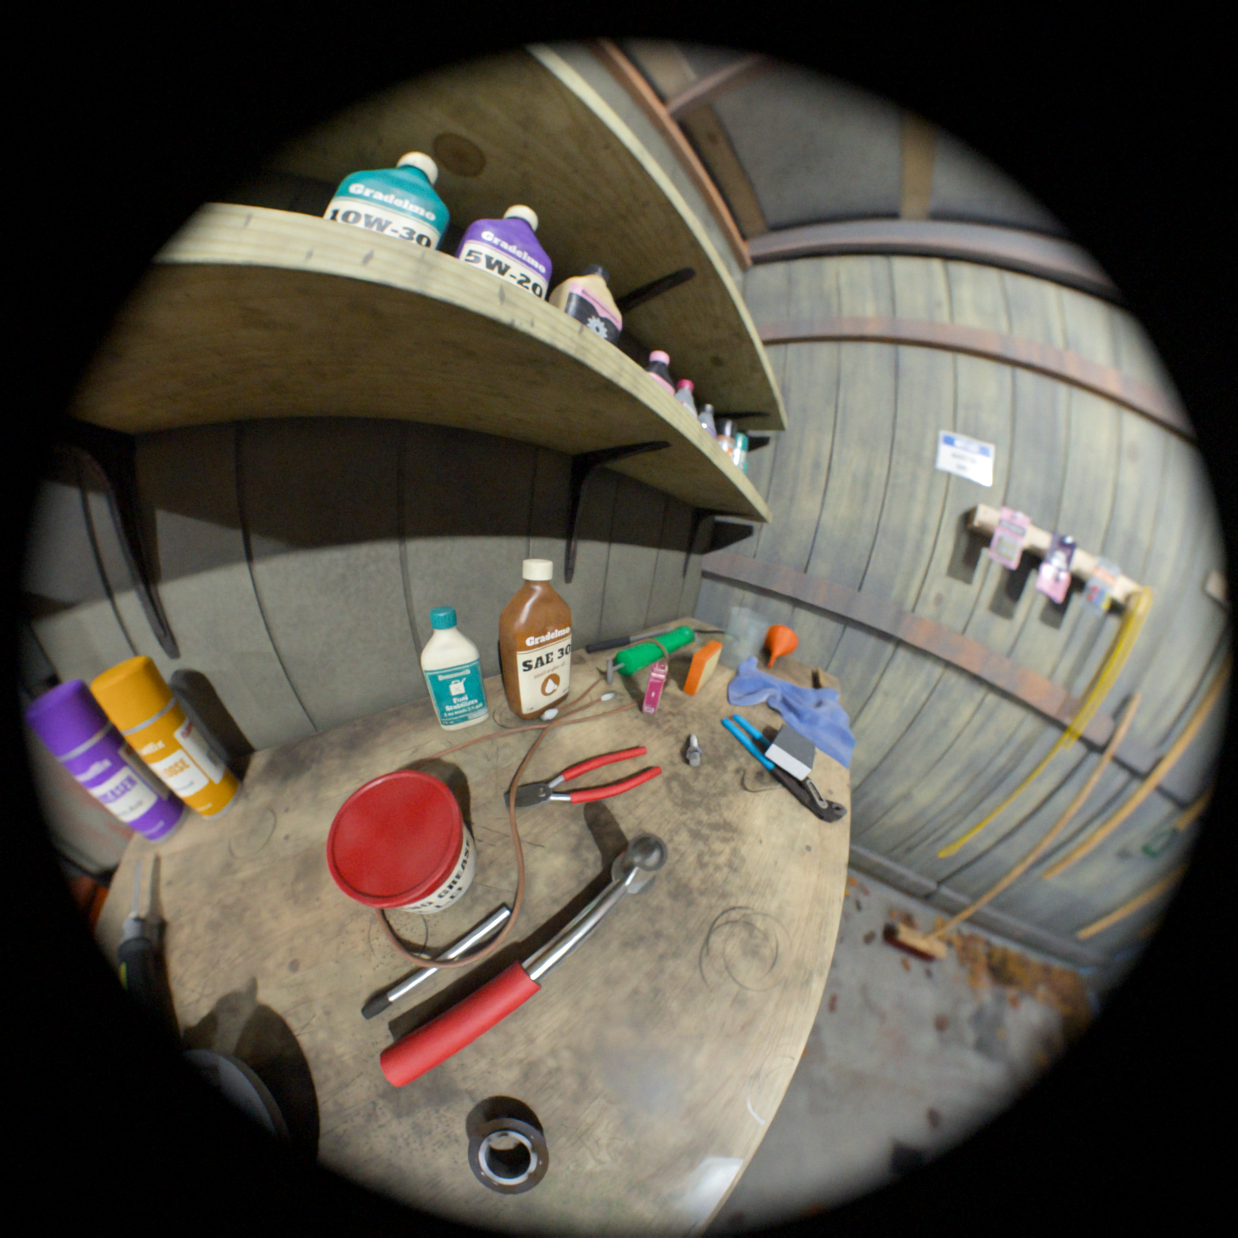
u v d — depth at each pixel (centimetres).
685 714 41.4
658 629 79.3
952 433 22.9
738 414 54.0
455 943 8.7
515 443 29.4
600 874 17.1
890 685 55.0
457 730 29.6
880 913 41.6
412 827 11.8
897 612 48.6
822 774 29.3
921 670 47.0
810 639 72.6
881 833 56.1
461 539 30.4
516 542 37.3
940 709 42.7
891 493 43.1
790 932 11.1
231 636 9.1
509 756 28.0
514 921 11.6
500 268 7.0
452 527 28.7
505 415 20.9
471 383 13.5
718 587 92.6
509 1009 5.1
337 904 6.7
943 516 33.7
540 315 8.3
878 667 57.4
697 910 14.3
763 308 39.6
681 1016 6.2
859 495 50.2
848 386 38.2
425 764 23.2
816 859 17.5
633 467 41.1
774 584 74.4
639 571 65.0
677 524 69.6
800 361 43.6
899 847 49.5
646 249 10.5
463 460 25.4
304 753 16.4
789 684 52.0
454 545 30.0
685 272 13.7
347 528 18.1
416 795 14.1
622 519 52.8
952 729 39.3
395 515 22.1
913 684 49.3
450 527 28.5
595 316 15.5
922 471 34.1
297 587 15.2
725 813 24.2
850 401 40.2
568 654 36.8
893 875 47.0
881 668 56.7
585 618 56.8
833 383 40.8
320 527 15.4
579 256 11.8
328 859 6.7
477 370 11.8
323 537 16.1
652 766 30.3
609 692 44.6
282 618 14.4
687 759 32.0
